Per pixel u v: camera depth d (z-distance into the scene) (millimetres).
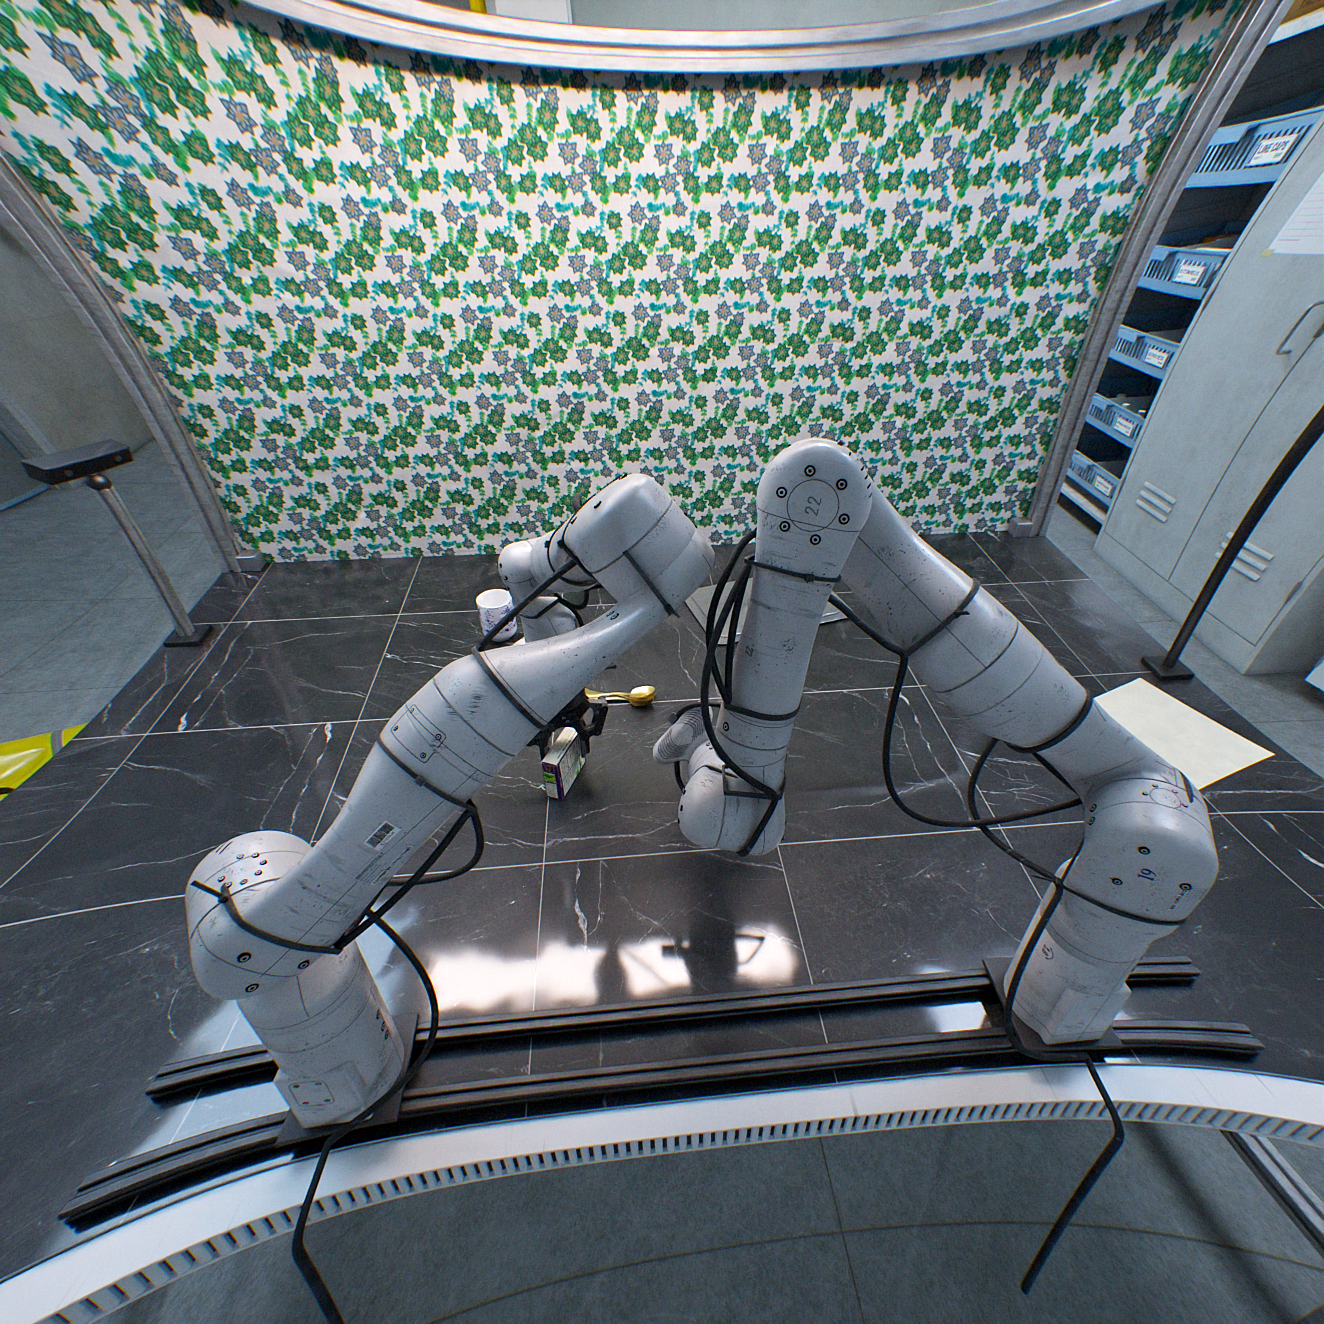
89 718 2461
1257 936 927
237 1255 1381
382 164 1243
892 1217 1379
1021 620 1478
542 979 864
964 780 1125
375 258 1317
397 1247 1356
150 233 1287
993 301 1468
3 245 3873
